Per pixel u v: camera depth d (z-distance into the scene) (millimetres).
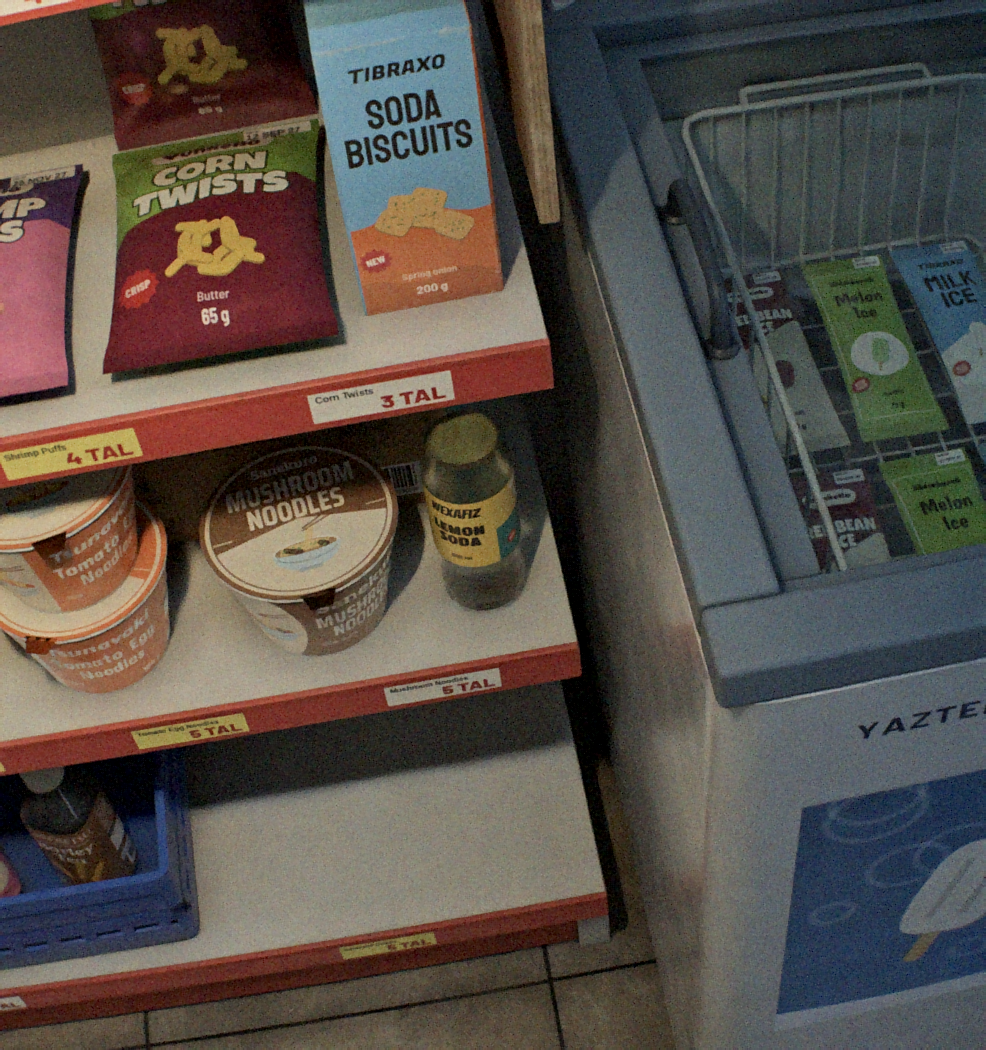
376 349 1034
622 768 1557
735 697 834
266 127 1147
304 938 1504
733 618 837
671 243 1042
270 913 1523
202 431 1028
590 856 1534
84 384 1038
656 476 924
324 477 1257
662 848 1285
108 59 1126
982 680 863
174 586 1340
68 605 1185
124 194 1104
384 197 982
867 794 935
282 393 1015
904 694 859
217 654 1294
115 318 1033
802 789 918
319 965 1523
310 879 1542
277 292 1023
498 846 1548
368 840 1564
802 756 890
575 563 1769
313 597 1187
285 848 1565
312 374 1025
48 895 1406
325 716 1283
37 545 1100
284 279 1028
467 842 1554
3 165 1189
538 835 1552
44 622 1193
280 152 1104
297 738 1641
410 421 1293
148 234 1057
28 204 1093
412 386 1027
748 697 836
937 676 852
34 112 1191
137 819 1590
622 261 1006
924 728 890
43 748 1259
